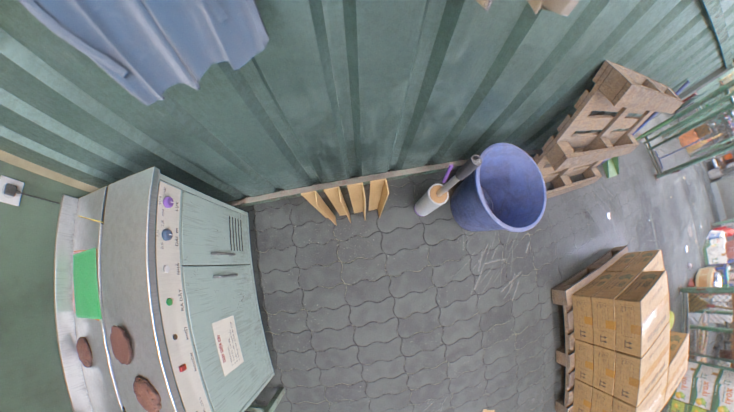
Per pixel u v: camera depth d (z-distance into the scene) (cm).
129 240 36.2
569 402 62.0
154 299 33.9
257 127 54.7
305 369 88.0
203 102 39.4
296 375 86.7
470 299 98.7
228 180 81.4
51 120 19.3
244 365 60.5
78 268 31.8
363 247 107.1
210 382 40.7
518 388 79.8
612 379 43.0
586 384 57.4
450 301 98.8
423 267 104.1
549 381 78.5
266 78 39.5
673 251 94.6
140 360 27.2
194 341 42.8
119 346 25.6
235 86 39.1
